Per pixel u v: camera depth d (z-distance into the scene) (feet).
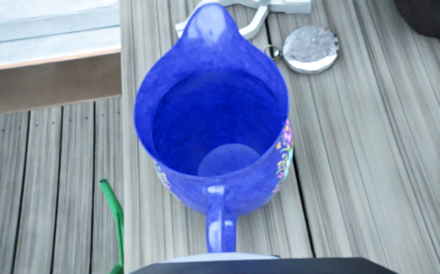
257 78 0.961
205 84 1.068
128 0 1.537
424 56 1.301
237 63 0.955
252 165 0.796
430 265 1.057
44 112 4.540
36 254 3.904
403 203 1.125
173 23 1.471
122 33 1.478
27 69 4.800
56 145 4.356
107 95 4.545
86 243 3.889
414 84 1.266
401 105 1.242
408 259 1.067
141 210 1.199
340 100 1.272
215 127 1.210
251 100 1.112
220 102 1.144
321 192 1.161
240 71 0.983
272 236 1.126
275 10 1.423
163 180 0.952
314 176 1.182
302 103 1.283
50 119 4.496
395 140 1.200
